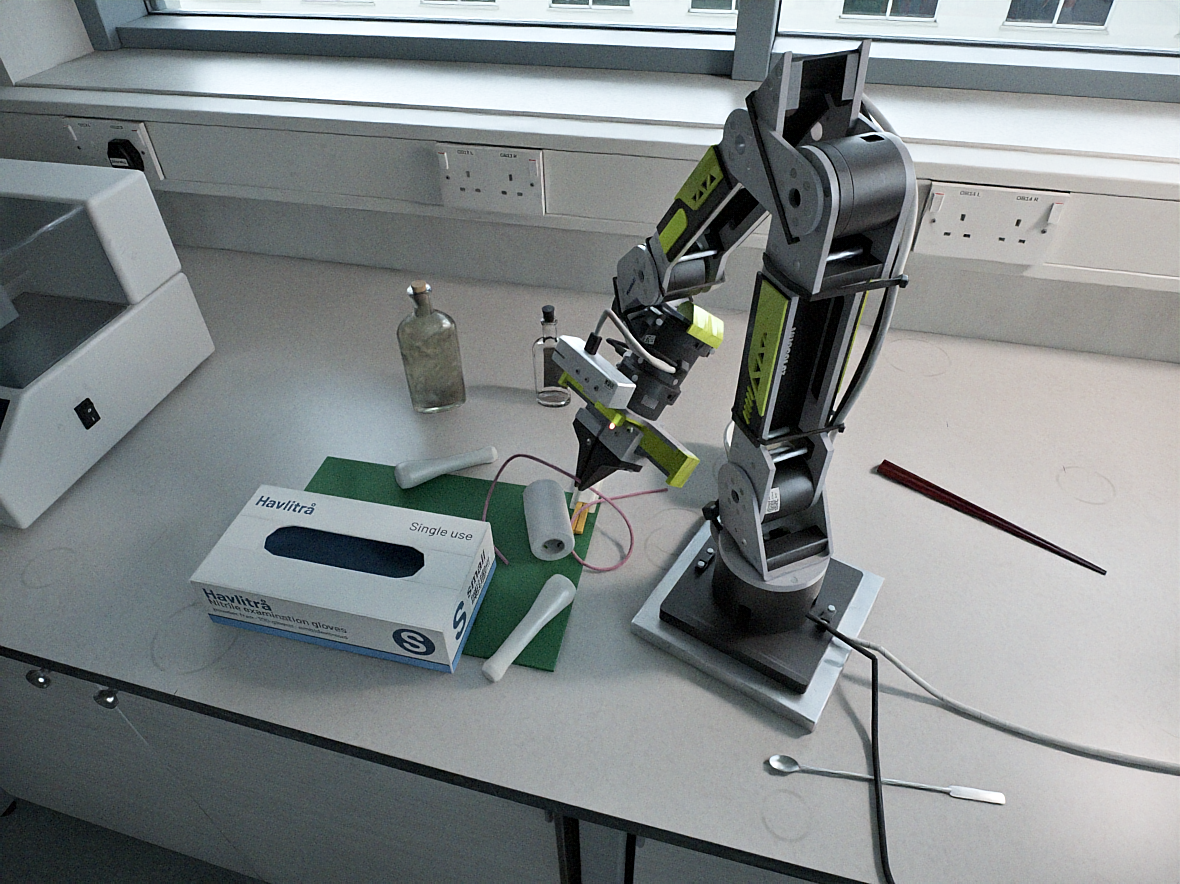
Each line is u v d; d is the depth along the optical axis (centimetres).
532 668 67.8
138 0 135.2
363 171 106.6
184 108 108.2
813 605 68.2
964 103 99.0
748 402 56.3
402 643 65.5
